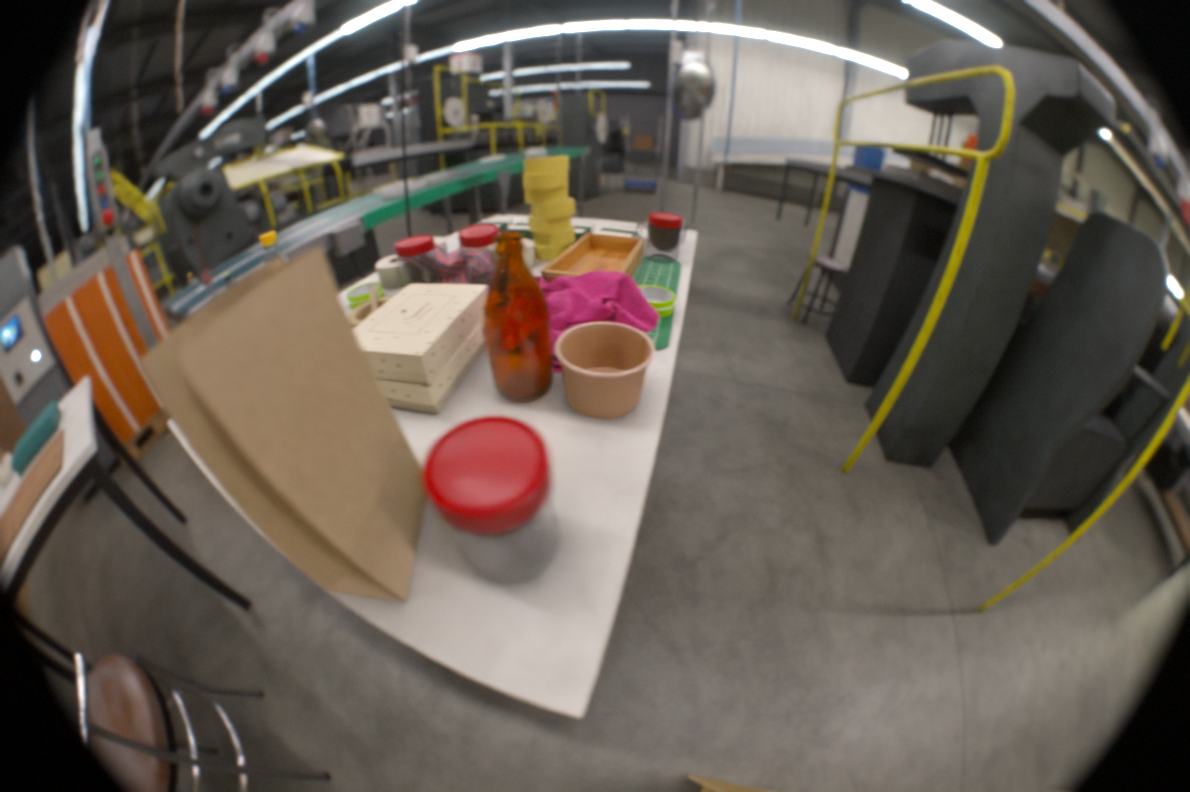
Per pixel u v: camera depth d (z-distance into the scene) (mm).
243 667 510
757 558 1001
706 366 1862
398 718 564
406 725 553
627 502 322
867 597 832
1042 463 675
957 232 900
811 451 1370
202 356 94
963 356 941
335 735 468
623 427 403
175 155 1334
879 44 5144
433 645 204
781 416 1550
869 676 623
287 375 151
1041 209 539
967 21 1453
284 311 150
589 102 4875
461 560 266
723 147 8347
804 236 4828
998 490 895
